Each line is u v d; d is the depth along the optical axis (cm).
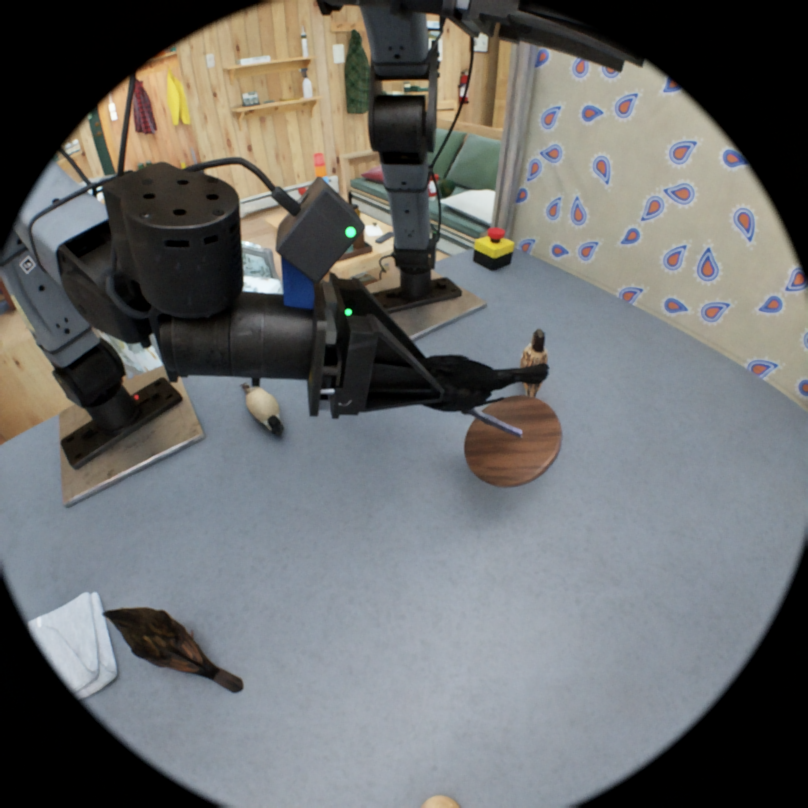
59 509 45.6
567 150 73.0
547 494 46.6
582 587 38.6
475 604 37.9
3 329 130.6
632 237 70.9
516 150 79.9
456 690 32.6
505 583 39.3
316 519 45.0
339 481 48.6
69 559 40.8
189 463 50.9
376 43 33.0
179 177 18.7
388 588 39.3
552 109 70.8
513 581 39.4
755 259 53.8
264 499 46.9
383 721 30.9
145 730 29.1
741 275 57.1
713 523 42.6
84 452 49.8
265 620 37.1
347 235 21.1
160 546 42.5
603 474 48.4
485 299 78.8
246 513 45.6
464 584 39.4
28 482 48.4
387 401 28.6
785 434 51.8
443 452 51.5
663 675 31.9
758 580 37.0
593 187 72.5
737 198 51.6
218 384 62.1
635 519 43.7
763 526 41.6
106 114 405.7
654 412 55.8
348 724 30.8
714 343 66.4
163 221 16.4
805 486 44.8
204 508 46.1
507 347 67.3
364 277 237.2
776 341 56.2
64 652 31.9
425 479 48.5
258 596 38.7
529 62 67.5
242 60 272.0
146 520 44.8
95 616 35.8
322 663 34.3
